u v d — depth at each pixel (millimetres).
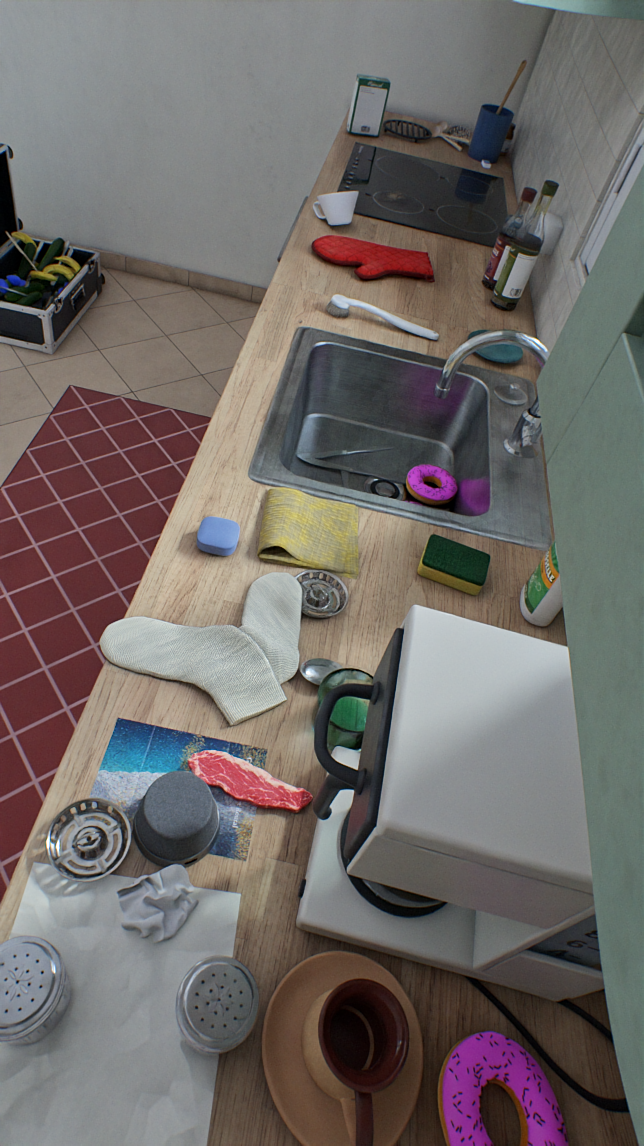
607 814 187
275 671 837
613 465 238
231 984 548
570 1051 632
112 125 2751
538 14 2282
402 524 1064
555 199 1649
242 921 660
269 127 2660
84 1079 563
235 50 2487
